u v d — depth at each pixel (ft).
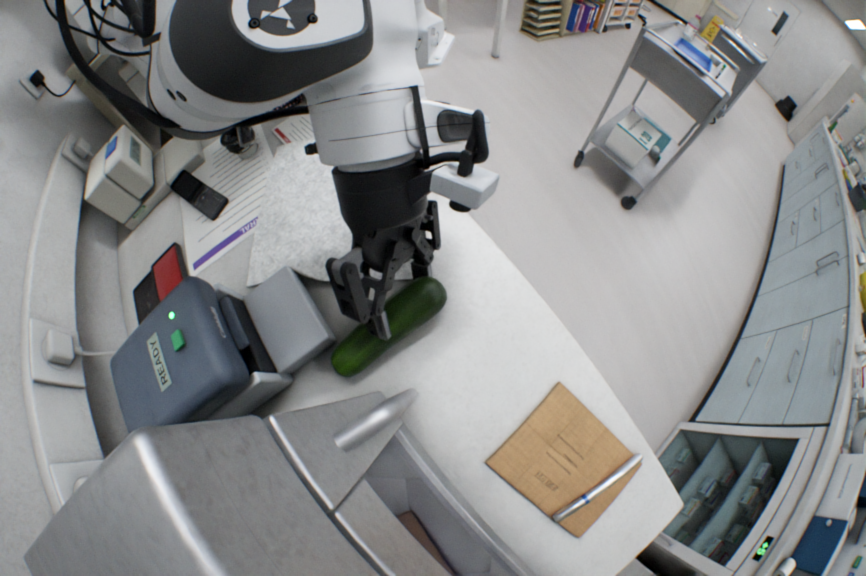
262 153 1.459
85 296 0.941
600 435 0.946
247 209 1.343
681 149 2.817
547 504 0.880
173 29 0.199
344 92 0.505
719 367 3.537
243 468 0.210
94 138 1.319
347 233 1.255
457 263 1.199
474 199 0.590
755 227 4.311
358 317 0.795
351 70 0.460
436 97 5.474
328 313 1.163
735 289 3.925
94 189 0.956
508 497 0.916
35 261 0.531
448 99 5.440
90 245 1.100
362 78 0.491
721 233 4.301
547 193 4.648
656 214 4.470
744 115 5.749
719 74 1.826
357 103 0.520
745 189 4.653
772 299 2.928
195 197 1.361
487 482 0.941
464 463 0.970
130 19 0.173
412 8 0.463
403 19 0.452
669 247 4.264
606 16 5.923
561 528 0.851
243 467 0.212
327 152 0.611
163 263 1.240
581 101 5.400
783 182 4.609
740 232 4.289
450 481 0.937
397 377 1.078
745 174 4.811
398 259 0.840
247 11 0.232
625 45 6.518
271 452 0.268
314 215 1.293
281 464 0.268
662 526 0.775
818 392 1.066
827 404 0.849
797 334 1.897
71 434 0.452
